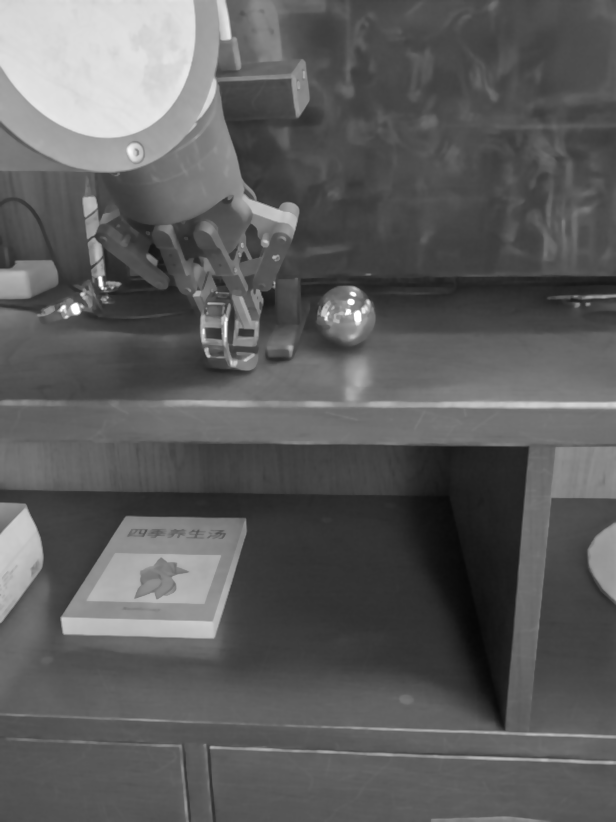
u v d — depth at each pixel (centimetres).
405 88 56.3
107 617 69.1
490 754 57.8
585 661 64.7
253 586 76.8
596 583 75.5
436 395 48.6
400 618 71.1
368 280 91.5
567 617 70.7
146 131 20.7
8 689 62.8
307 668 64.6
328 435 48.6
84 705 60.8
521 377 51.9
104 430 49.6
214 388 51.0
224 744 59.4
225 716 59.4
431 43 55.1
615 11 53.6
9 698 61.8
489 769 58.3
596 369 53.4
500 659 59.0
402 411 47.7
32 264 85.7
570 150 56.8
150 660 66.0
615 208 58.0
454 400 47.6
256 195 59.6
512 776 58.4
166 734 59.5
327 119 57.4
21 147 18.9
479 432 47.8
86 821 63.2
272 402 48.3
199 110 21.8
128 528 85.2
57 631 70.2
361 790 59.9
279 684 62.8
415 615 71.5
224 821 62.1
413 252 60.2
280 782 60.2
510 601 55.2
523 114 56.3
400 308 74.1
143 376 54.0
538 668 64.0
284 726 58.4
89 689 62.6
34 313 75.4
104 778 61.5
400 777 59.2
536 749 57.4
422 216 59.2
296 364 56.1
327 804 60.7
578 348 58.8
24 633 70.0
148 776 61.0
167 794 61.5
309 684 62.7
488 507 65.2
